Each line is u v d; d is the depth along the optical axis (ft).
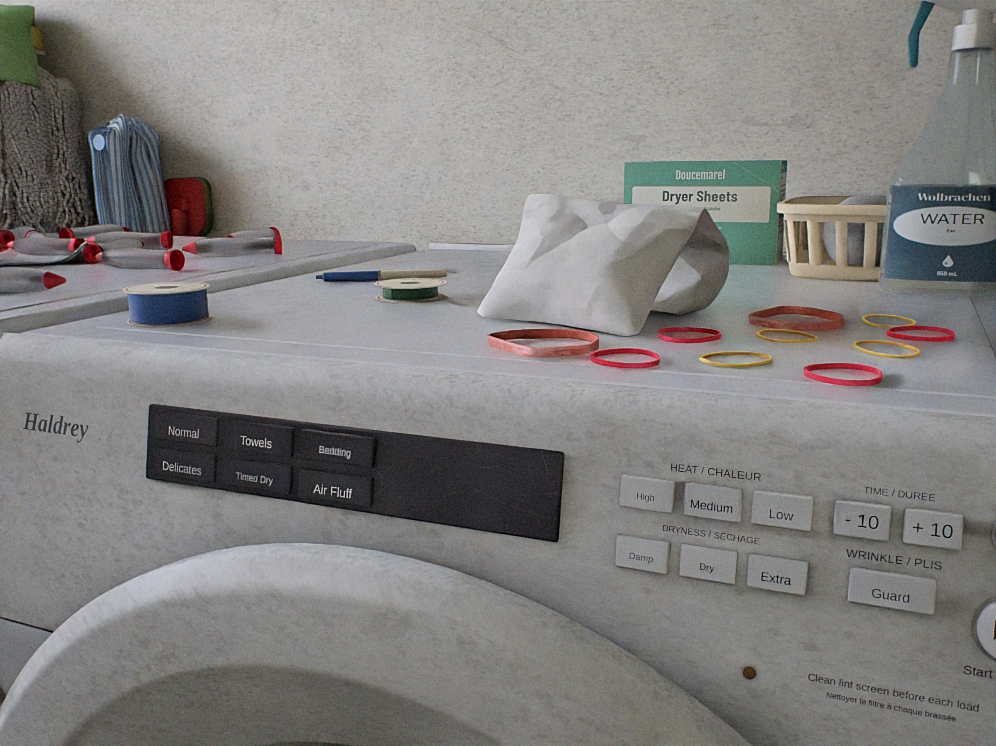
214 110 4.995
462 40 4.370
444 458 1.652
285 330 2.174
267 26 4.762
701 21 3.940
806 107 3.850
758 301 2.515
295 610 1.569
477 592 1.487
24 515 2.077
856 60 3.742
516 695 1.429
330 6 4.600
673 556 1.506
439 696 1.482
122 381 1.951
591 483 1.555
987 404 1.482
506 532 1.609
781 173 3.239
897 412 1.431
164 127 5.147
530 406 1.599
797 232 3.265
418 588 1.500
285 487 1.773
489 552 1.628
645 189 3.400
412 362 1.835
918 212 2.515
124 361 1.960
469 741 1.509
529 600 1.504
